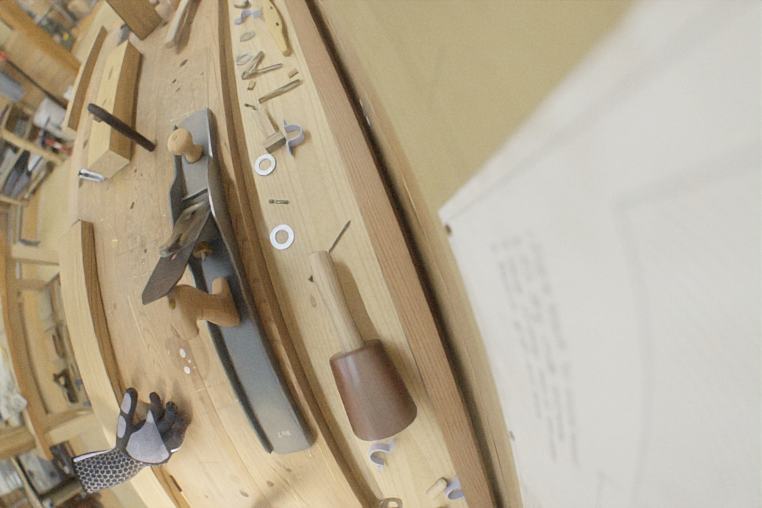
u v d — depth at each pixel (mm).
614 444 50
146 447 245
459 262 165
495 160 87
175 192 319
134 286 330
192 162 348
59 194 1252
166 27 401
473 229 128
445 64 90
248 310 309
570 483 76
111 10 1591
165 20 406
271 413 309
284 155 395
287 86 401
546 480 102
